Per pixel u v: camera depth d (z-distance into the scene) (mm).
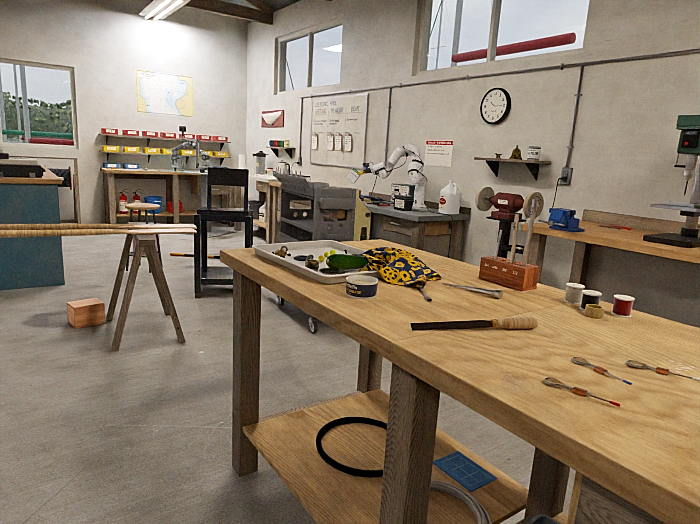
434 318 1173
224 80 7864
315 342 3353
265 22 7108
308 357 3103
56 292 4096
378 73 5283
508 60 4004
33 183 4016
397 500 1103
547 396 812
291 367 2946
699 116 2450
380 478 1640
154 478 1904
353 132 5711
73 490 1814
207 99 7777
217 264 5385
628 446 679
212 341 3266
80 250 5666
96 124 6982
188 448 2104
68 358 2891
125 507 1745
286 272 1528
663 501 597
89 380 2643
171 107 7497
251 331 1832
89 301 3457
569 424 728
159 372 2783
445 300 1327
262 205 7377
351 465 1700
